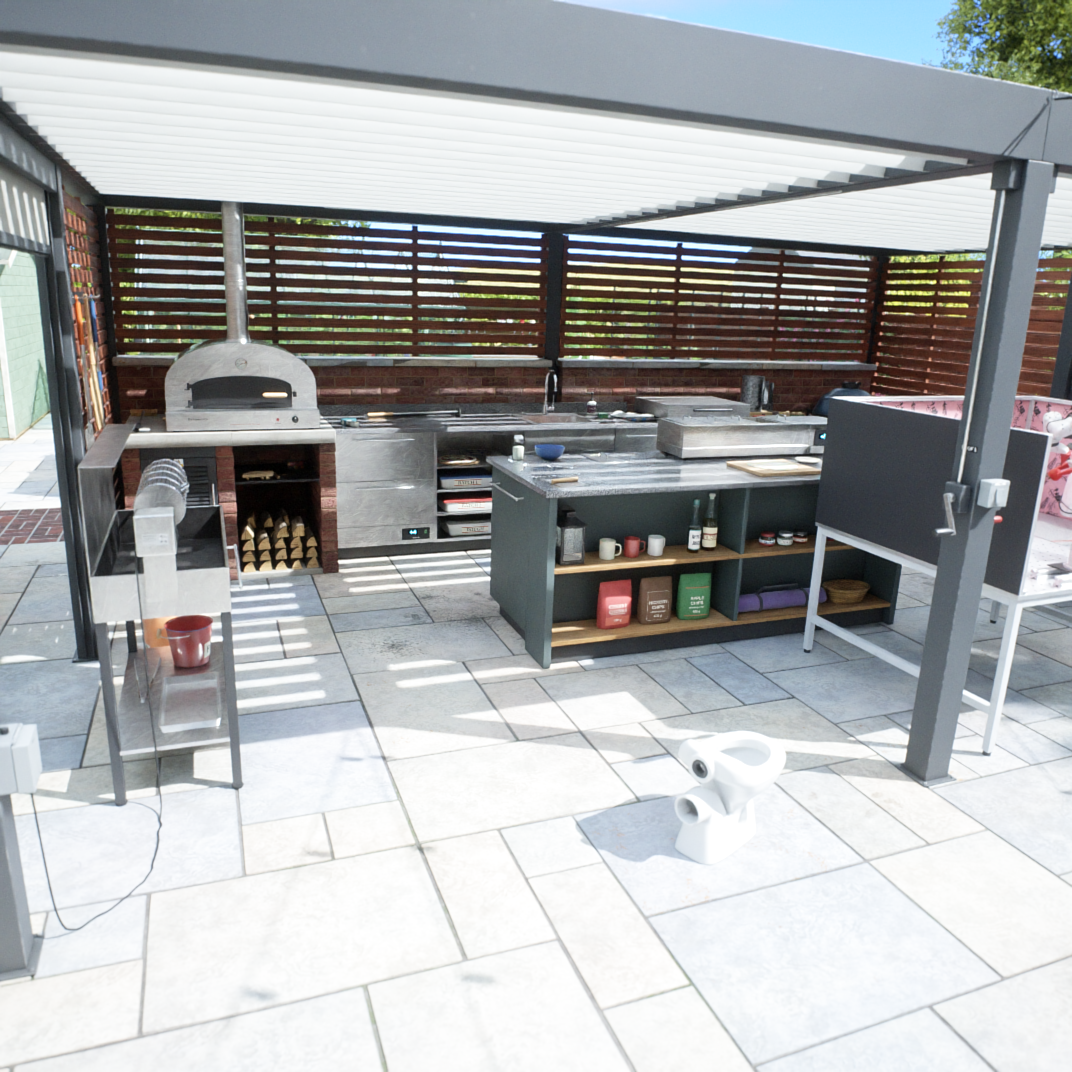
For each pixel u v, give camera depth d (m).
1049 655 4.695
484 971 2.345
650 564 4.368
